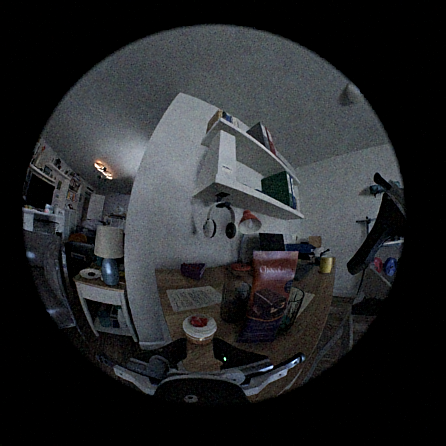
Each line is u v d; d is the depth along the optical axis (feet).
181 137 2.184
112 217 12.325
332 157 3.535
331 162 3.650
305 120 2.436
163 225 1.893
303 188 5.392
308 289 0.949
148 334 1.299
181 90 2.130
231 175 1.667
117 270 1.612
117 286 1.464
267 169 3.163
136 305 1.383
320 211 4.393
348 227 2.868
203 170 2.091
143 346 1.077
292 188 2.784
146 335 1.265
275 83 1.489
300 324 0.436
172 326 0.523
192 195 2.182
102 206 11.500
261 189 3.461
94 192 11.027
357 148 1.856
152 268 1.695
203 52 0.769
